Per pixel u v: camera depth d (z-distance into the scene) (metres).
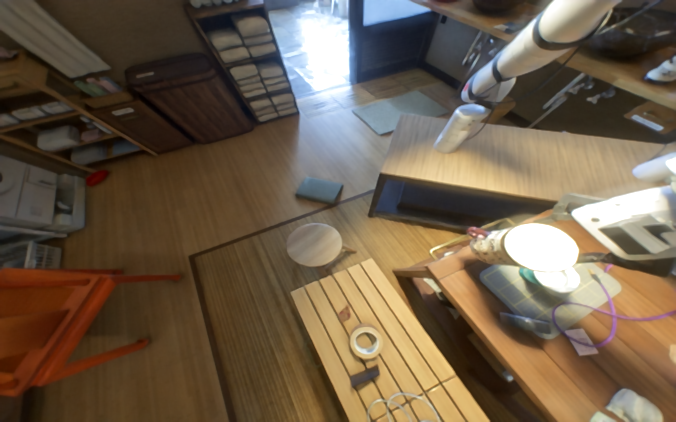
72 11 1.073
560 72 1.395
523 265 0.311
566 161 0.763
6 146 1.282
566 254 0.305
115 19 1.153
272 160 1.688
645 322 0.470
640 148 0.784
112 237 1.379
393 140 0.846
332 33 2.861
